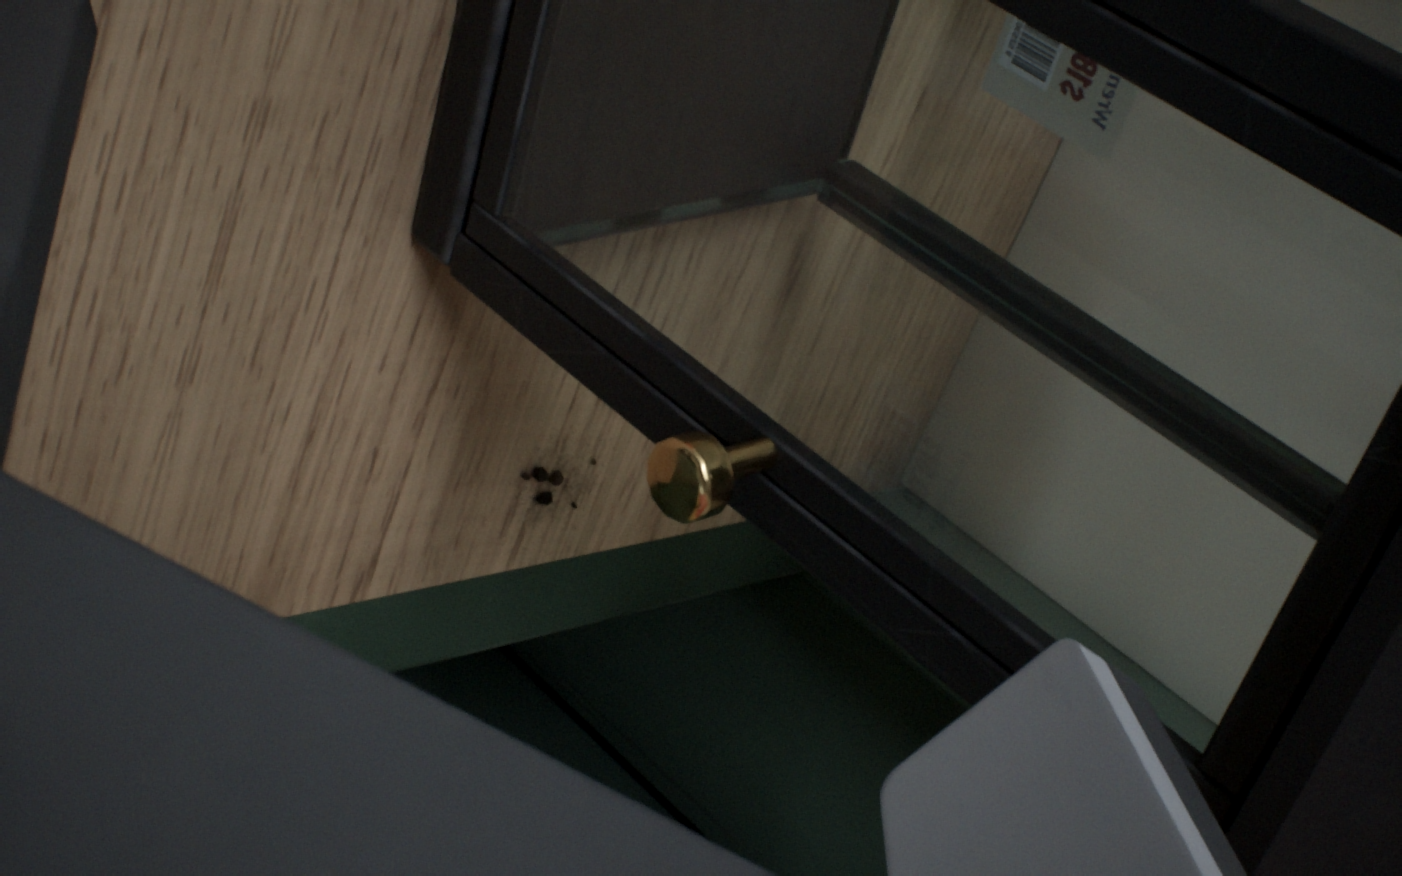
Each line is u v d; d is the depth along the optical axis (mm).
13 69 89
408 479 436
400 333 407
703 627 705
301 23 343
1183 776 135
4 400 71
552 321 365
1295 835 272
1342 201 249
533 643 766
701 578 553
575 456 476
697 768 715
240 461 395
